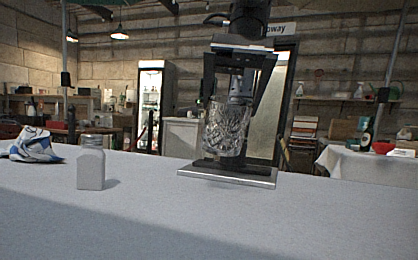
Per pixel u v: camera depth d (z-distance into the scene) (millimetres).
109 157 841
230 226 368
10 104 5065
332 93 4669
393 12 4153
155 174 648
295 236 348
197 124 3983
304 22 4653
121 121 6566
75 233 320
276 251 306
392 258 306
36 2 5555
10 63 5263
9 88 5324
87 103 4298
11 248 279
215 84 5024
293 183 640
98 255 275
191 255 286
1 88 4872
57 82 6360
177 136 4167
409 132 1961
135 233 330
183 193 507
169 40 5703
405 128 1950
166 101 5598
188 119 4006
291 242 331
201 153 4439
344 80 4566
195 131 4015
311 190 585
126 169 684
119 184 542
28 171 605
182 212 409
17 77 5437
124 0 3220
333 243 335
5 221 342
